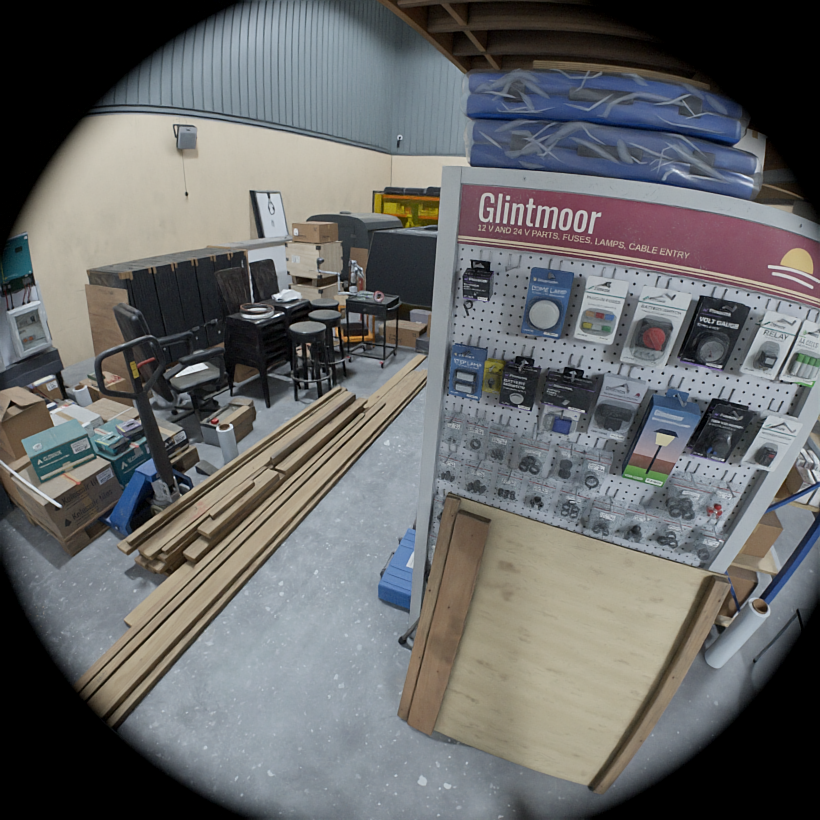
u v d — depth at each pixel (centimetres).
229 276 347.6
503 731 135.9
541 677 127.6
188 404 368.6
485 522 123.8
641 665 114.7
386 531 244.2
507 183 84.7
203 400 376.2
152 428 199.7
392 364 482.9
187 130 474.2
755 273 73.0
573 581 119.7
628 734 118.5
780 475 86.4
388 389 412.4
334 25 671.7
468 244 95.3
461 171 87.4
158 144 458.6
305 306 408.8
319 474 277.7
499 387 106.4
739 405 83.2
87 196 397.1
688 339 80.7
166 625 169.7
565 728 126.7
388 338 546.5
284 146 667.7
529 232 88.6
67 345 425.9
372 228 645.8
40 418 220.1
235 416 311.8
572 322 95.4
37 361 282.8
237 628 180.7
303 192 749.7
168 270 361.2
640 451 95.3
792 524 257.9
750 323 78.9
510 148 83.9
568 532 118.4
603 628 117.9
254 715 146.5
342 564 220.3
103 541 216.6
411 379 438.0
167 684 151.9
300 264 562.6
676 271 79.7
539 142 80.3
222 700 150.0
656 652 112.5
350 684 162.4
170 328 380.5
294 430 305.6
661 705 109.8
